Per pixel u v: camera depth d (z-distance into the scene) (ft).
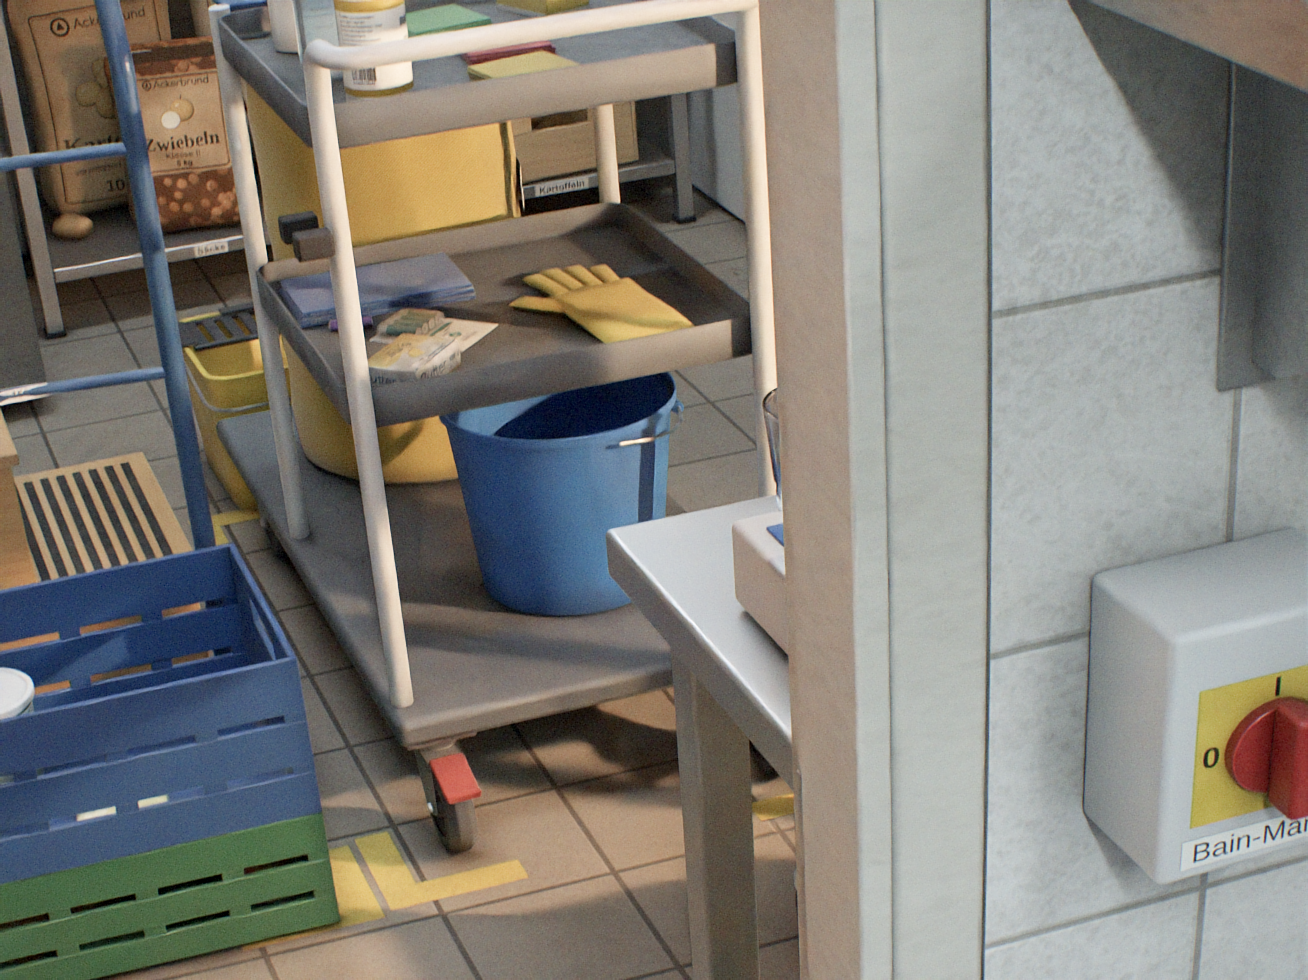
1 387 13.337
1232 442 2.959
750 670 4.865
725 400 12.939
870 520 2.848
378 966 8.734
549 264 9.844
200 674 9.366
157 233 8.514
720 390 13.061
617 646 9.414
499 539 9.545
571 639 9.493
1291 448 2.992
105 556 10.201
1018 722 3.065
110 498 10.709
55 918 8.548
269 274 9.829
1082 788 3.153
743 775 5.638
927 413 2.802
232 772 8.475
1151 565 2.983
